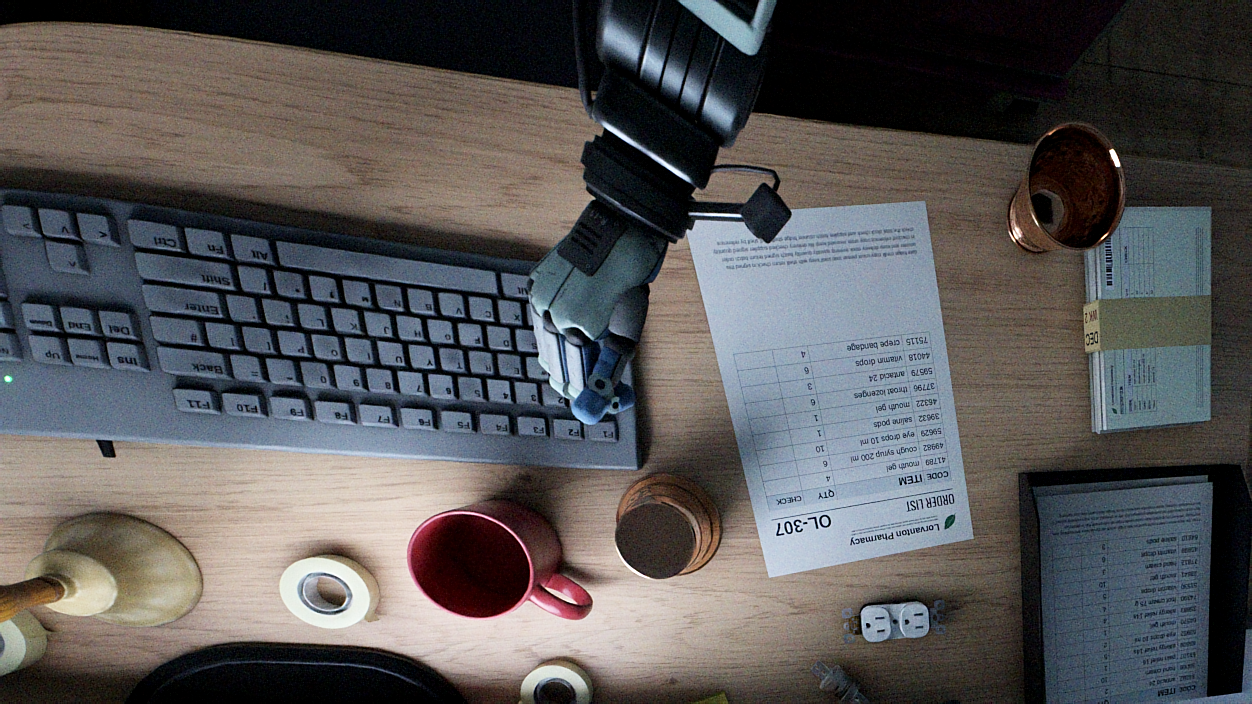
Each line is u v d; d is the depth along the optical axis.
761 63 0.460
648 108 0.463
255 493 0.615
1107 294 0.746
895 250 0.709
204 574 0.620
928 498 0.785
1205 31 1.426
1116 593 0.875
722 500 0.724
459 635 0.686
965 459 0.786
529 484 0.670
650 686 0.751
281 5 0.732
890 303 0.721
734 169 0.485
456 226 0.607
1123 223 0.731
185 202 0.559
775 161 0.660
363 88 0.570
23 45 0.513
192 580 0.614
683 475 0.707
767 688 0.788
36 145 0.529
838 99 1.273
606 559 0.706
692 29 0.440
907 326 0.731
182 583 0.610
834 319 0.709
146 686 0.623
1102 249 0.732
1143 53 1.403
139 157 0.546
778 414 0.717
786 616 0.774
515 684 0.712
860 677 0.817
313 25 0.741
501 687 0.709
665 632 0.741
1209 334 0.791
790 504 0.744
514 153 0.605
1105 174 0.660
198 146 0.554
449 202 0.601
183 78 0.542
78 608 0.562
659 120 0.466
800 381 0.715
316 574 0.634
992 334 0.759
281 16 0.733
